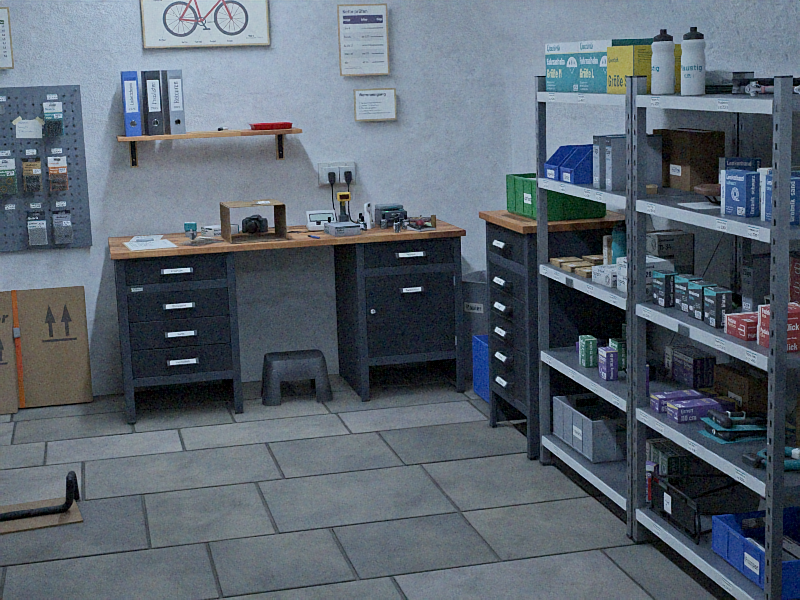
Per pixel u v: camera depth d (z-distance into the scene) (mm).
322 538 4563
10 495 5153
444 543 4478
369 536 4570
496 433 5781
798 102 3297
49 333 6510
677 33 4799
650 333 5461
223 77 6597
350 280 6467
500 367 5689
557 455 5108
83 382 6548
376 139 6847
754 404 4150
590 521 4642
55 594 4150
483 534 4550
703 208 3856
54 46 6375
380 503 4911
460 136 6957
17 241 6454
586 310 5322
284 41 6644
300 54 6675
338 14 6650
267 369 6393
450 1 6824
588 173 4774
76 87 6398
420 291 6341
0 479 5363
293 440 5801
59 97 6386
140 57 6484
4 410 6397
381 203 6914
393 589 4098
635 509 4395
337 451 5594
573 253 5265
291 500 4980
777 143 3312
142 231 6628
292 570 4282
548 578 4143
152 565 4367
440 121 6918
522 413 5936
